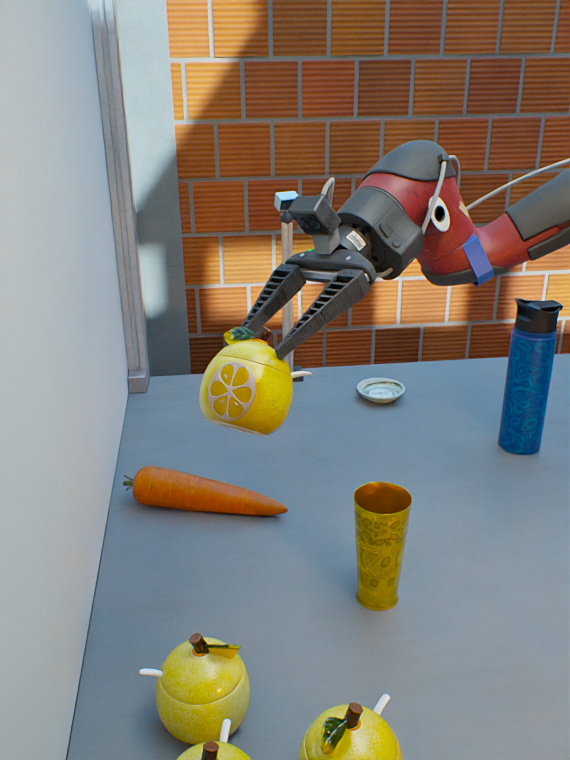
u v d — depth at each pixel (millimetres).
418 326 3123
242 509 1134
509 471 1259
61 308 878
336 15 2595
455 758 761
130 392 1549
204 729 746
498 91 2759
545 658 882
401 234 872
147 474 1152
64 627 794
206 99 2665
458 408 1473
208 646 761
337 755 667
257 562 1048
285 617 948
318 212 811
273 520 1138
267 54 2624
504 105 2782
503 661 878
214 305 2986
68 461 868
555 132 2844
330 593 988
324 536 1101
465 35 2666
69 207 971
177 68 2616
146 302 2937
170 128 2679
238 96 2672
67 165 974
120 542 1092
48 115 866
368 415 1450
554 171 2909
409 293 3053
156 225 2817
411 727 796
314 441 1359
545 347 1224
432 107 2757
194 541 1093
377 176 896
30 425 696
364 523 904
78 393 960
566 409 1465
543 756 762
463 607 962
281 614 953
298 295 3012
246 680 779
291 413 1460
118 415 1362
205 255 2900
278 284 869
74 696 826
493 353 3205
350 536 1100
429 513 1151
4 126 663
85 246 1087
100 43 1311
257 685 849
